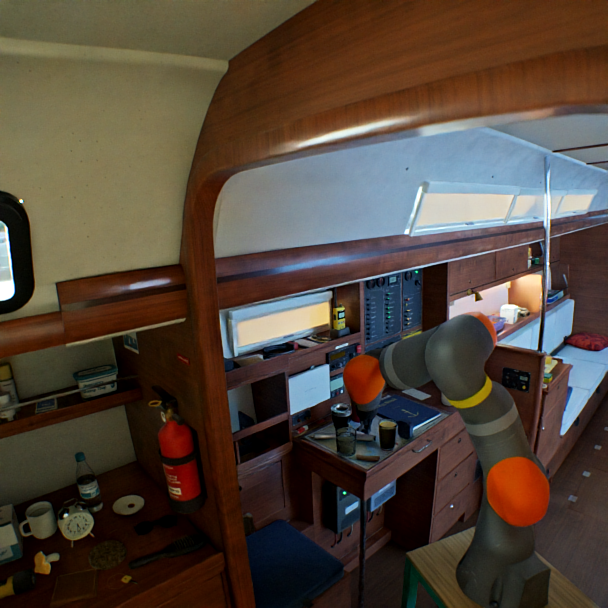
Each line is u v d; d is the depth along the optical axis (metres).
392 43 0.420
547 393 1.951
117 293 0.816
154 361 1.165
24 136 0.573
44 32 0.454
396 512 2.081
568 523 2.058
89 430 1.455
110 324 0.816
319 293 2.132
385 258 1.339
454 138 1.246
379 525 2.136
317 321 2.166
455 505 2.066
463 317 0.944
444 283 2.304
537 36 0.308
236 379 1.537
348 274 1.243
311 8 0.498
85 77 0.552
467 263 2.586
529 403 2.004
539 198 2.097
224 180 0.782
